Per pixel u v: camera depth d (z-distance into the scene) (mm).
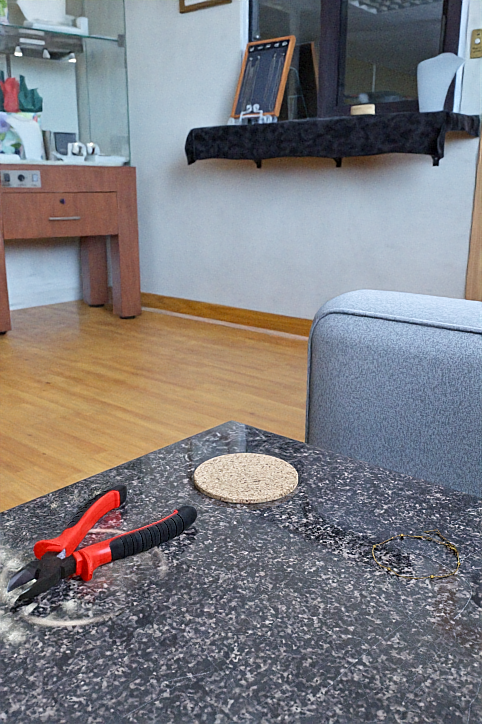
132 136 3633
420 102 2312
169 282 3670
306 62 2873
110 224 3354
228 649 396
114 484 611
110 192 3317
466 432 659
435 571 477
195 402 2214
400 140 2287
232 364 2680
